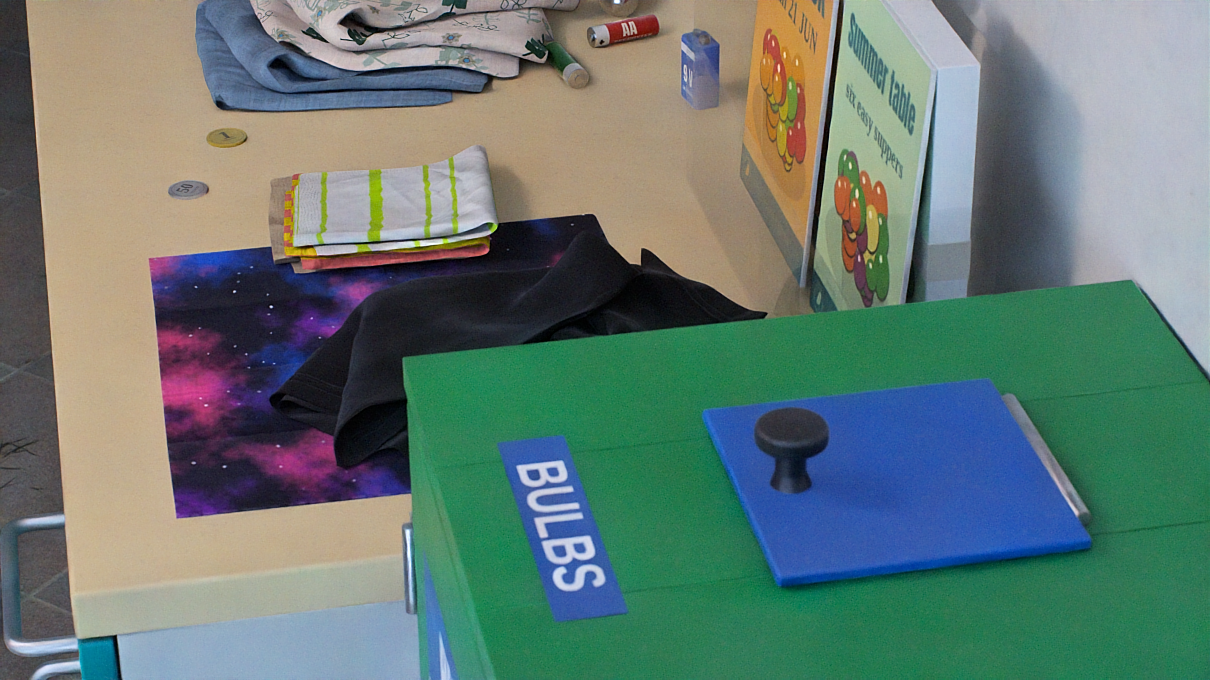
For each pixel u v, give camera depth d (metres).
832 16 1.598
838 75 1.589
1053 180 1.518
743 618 1.162
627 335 1.363
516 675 1.130
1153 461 1.262
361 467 1.518
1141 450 1.270
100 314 1.667
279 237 1.738
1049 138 1.517
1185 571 1.188
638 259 1.719
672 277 1.654
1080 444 1.275
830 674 1.128
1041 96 1.522
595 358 1.344
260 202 1.789
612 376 1.330
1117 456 1.266
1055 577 1.185
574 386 1.322
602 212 1.773
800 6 1.658
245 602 1.443
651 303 1.643
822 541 1.196
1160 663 1.133
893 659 1.137
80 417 1.567
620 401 1.310
